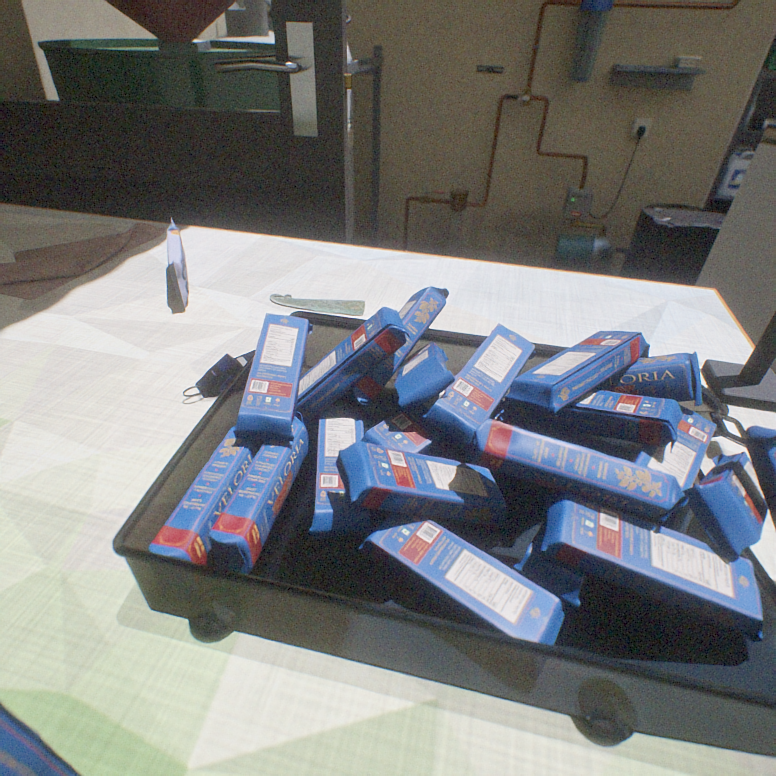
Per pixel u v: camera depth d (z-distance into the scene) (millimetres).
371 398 366
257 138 836
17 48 1188
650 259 2125
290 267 667
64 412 415
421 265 685
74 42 1208
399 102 2568
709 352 521
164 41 1143
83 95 1015
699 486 263
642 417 308
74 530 322
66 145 880
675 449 321
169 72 971
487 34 2307
